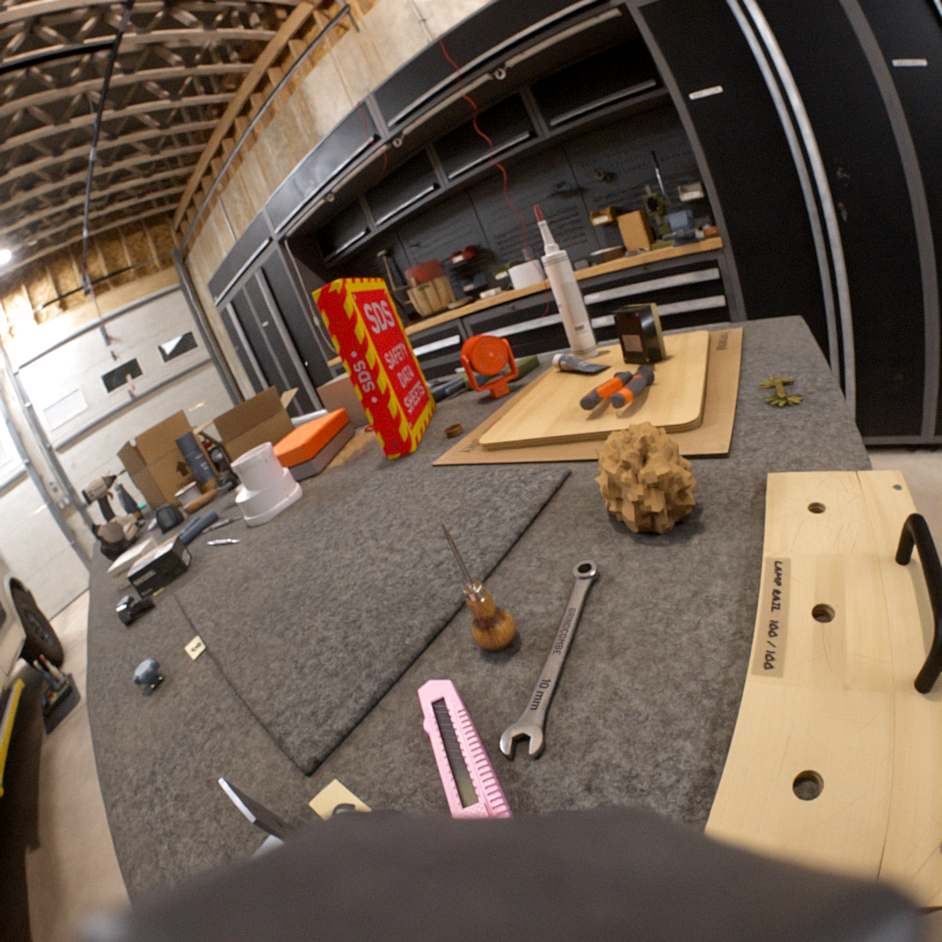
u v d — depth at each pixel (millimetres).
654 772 155
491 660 260
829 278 1050
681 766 152
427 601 332
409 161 2053
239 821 186
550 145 1737
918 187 653
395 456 715
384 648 298
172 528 956
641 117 1447
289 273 2706
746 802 116
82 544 3923
